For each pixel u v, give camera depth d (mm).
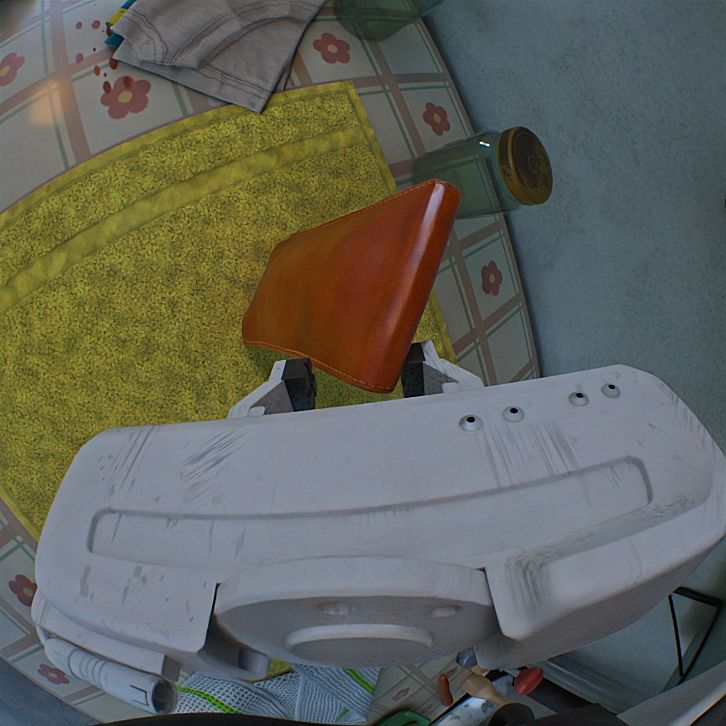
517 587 53
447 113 347
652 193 272
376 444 94
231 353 261
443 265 367
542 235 416
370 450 92
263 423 107
